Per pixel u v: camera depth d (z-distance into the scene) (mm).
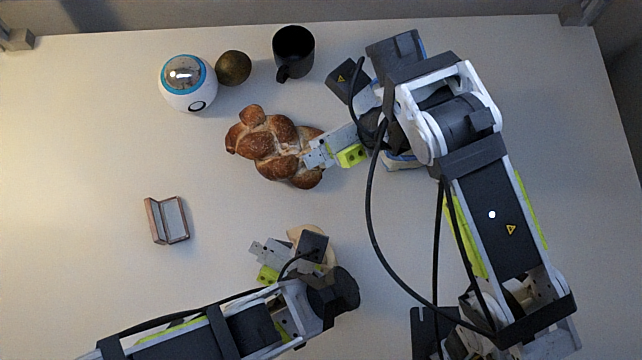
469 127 455
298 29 1010
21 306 896
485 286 475
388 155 889
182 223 944
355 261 940
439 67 490
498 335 450
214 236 950
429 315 898
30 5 1183
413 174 1003
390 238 956
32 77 1061
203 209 968
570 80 1088
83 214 959
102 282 915
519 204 468
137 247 939
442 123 454
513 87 1078
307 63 1001
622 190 1001
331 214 970
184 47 1094
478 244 458
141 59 1081
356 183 993
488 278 460
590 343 896
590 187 1002
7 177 981
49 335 880
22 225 948
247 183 988
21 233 943
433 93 536
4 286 907
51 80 1059
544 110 1060
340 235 956
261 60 1087
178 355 528
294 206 974
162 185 983
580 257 951
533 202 988
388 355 883
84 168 991
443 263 942
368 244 951
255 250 796
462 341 620
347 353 882
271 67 1081
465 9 1376
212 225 957
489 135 460
